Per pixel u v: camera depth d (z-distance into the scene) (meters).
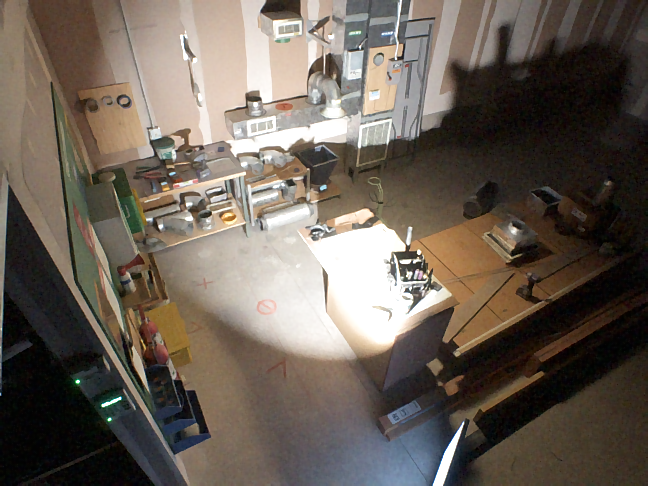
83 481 2.686
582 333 3.353
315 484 2.720
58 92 2.952
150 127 3.922
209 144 4.330
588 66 6.723
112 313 1.810
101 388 1.635
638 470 2.821
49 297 1.265
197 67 3.789
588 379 3.343
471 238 4.161
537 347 3.435
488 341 3.297
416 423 2.993
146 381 2.067
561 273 3.825
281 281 4.062
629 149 6.289
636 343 3.616
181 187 3.725
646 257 4.462
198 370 3.319
